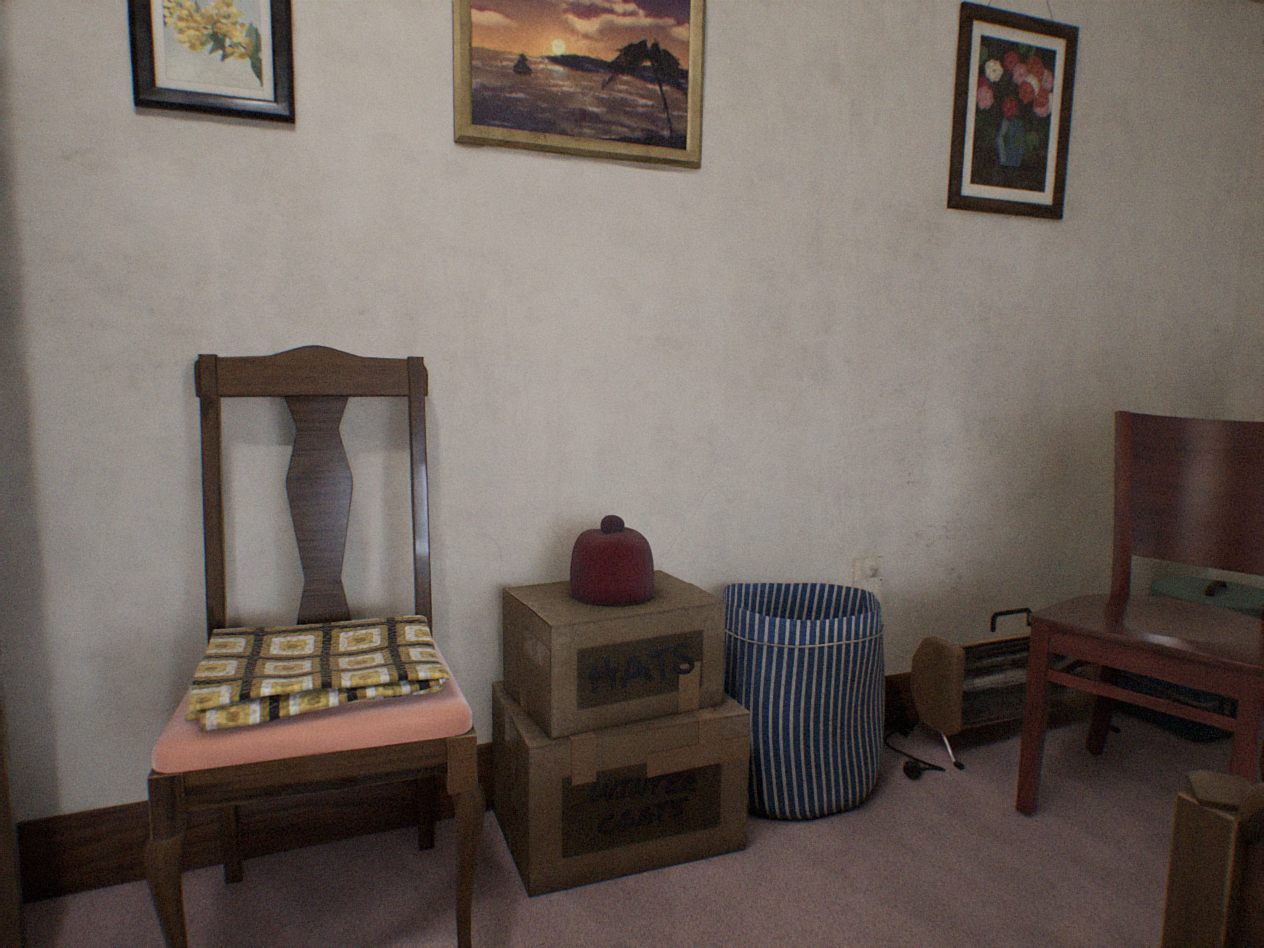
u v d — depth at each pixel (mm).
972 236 2251
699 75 1866
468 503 1806
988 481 2382
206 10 1500
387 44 1631
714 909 1564
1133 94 2415
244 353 1601
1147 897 1616
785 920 1536
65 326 1485
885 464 2232
